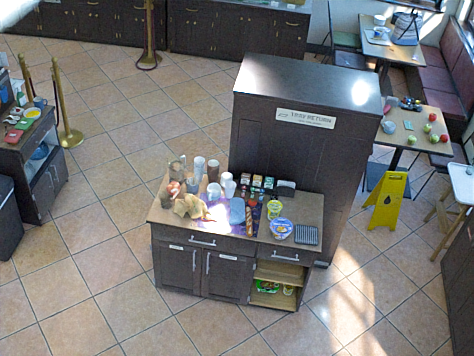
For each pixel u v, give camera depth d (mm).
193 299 3475
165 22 5881
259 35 5757
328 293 3595
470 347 2921
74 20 6043
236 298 3339
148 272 3621
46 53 6010
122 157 4583
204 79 5746
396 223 4077
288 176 3145
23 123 3426
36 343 3086
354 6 5933
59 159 3981
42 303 3326
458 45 5295
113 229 3909
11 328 3146
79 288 3456
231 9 5581
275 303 3373
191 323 3324
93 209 4055
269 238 2852
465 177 3642
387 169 4708
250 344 3234
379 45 5257
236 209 2985
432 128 4103
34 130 3467
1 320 3183
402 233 4108
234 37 5834
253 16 5598
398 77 6195
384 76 5537
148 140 4804
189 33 5897
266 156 3063
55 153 3907
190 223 2894
